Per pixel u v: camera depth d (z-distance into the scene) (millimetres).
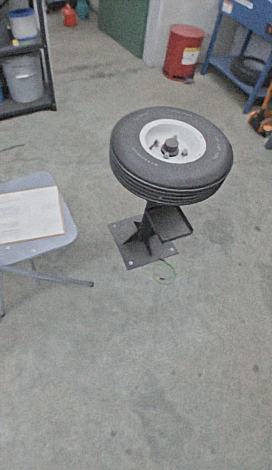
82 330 1144
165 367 1065
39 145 1761
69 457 891
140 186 750
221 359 1078
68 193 1545
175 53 2033
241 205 1510
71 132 1833
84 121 1900
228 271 1292
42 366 1064
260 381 1024
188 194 729
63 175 1619
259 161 1711
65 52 2516
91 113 1952
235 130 1879
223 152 768
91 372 1055
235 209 1494
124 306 1200
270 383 1017
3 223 890
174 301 1213
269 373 1039
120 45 2614
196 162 747
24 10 1488
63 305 1200
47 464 875
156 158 759
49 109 1979
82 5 2902
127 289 1242
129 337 1129
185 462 877
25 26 1483
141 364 1072
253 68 1989
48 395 1007
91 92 2106
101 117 1926
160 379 1041
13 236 863
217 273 1287
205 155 766
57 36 2749
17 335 1128
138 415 971
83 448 908
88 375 1049
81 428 946
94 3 3130
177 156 833
